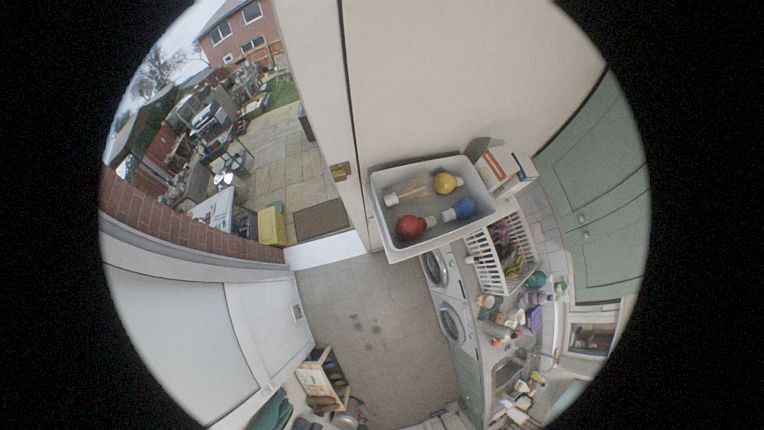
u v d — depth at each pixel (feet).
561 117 0.618
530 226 2.439
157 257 0.615
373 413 2.843
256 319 2.412
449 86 0.469
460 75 0.413
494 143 0.963
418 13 0.181
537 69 0.271
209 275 1.646
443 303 3.792
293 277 5.078
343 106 0.488
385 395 3.367
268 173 6.930
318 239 5.813
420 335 4.495
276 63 9.405
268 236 4.885
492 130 0.798
